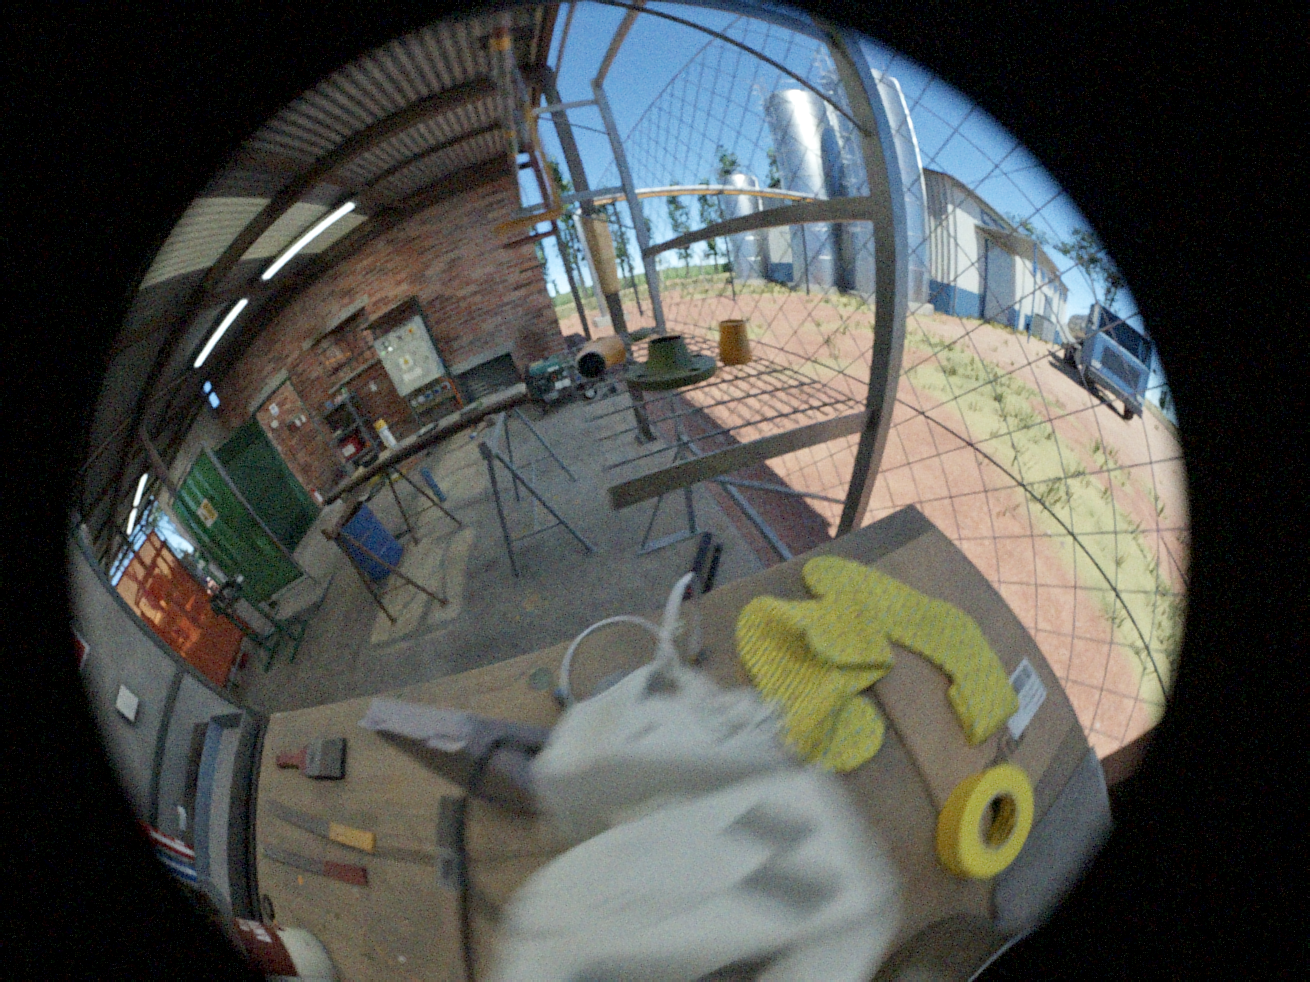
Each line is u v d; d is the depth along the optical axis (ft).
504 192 6.711
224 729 0.901
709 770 0.201
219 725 0.874
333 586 7.164
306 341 7.487
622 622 4.475
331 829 0.575
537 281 9.616
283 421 11.033
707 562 4.855
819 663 0.740
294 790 0.683
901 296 0.654
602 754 0.213
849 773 0.558
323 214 3.184
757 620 0.892
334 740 0.832
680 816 0.166
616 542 5.612
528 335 11.018
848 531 1.482
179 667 1.005
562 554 5.719
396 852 0.565
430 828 0.635
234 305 3.160
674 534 5.397
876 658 0.678
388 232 6.217
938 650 0.638
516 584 5.465
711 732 0.228
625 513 6.098
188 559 13.293
